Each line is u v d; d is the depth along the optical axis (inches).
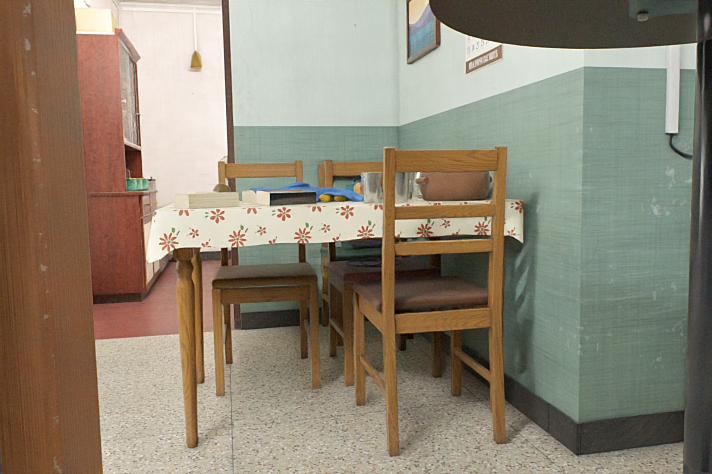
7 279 6.92
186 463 70.21
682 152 69.64
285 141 131.96
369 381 97.52
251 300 91.77
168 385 97.45
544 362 77.41
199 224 70.01
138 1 237.53
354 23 133.09
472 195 80.45
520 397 83.25
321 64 132.26
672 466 67.26
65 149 7.44
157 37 241.58
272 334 128.66
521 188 81.61
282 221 72.14
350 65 133.70
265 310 134.18
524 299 82.00
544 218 76.03
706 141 24.29
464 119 99.87
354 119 134.94
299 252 107.26
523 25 30.14
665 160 69.89
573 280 70.18
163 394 93.33
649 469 66.67
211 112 248.69
